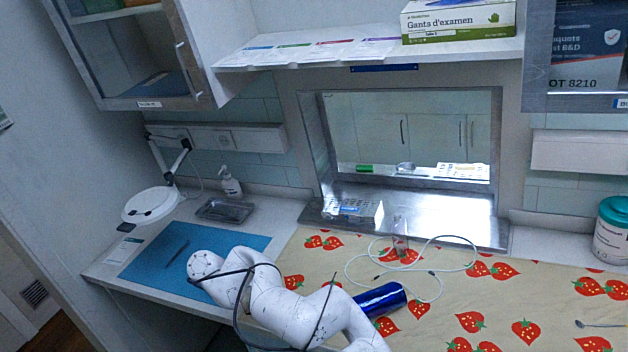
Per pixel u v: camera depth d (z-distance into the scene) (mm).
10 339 2522
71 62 1527
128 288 1488
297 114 1469
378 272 1301
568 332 1007
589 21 736
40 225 1473
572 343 985
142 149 1844
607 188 1148
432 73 1177
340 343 1124
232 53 1214
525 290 1134
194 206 1838
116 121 1716
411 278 1254
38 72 1426
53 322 2712
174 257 1561
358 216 1466
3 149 1348
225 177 1740
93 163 1639
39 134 1446
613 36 732
